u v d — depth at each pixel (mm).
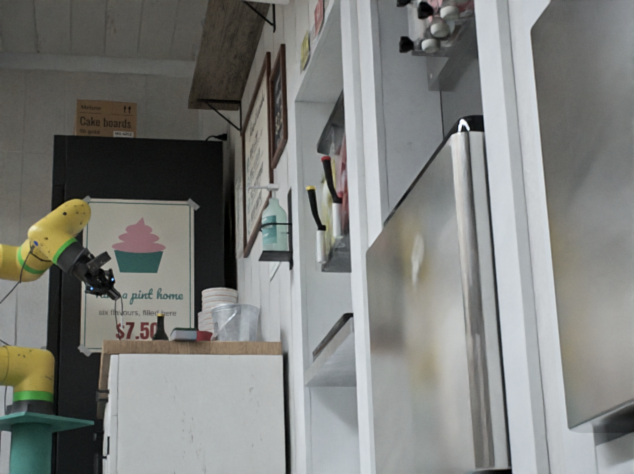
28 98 6298
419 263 1935
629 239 1187
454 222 1756
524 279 1606
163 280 4684
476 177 1749
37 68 6340
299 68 3343
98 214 4719
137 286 4659
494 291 1700
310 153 3380
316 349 3023
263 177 4089
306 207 3329
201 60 4425
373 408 2219
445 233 1799
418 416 1920
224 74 4540
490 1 1750
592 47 1286
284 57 3698
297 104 3417
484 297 1695
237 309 3559
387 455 2109
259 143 4205
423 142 2444
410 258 1990
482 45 1781
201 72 4518
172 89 6452
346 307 3262
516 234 1624
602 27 1262
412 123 2452
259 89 4238
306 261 3282
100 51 6371
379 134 2431
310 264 3281
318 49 3123
